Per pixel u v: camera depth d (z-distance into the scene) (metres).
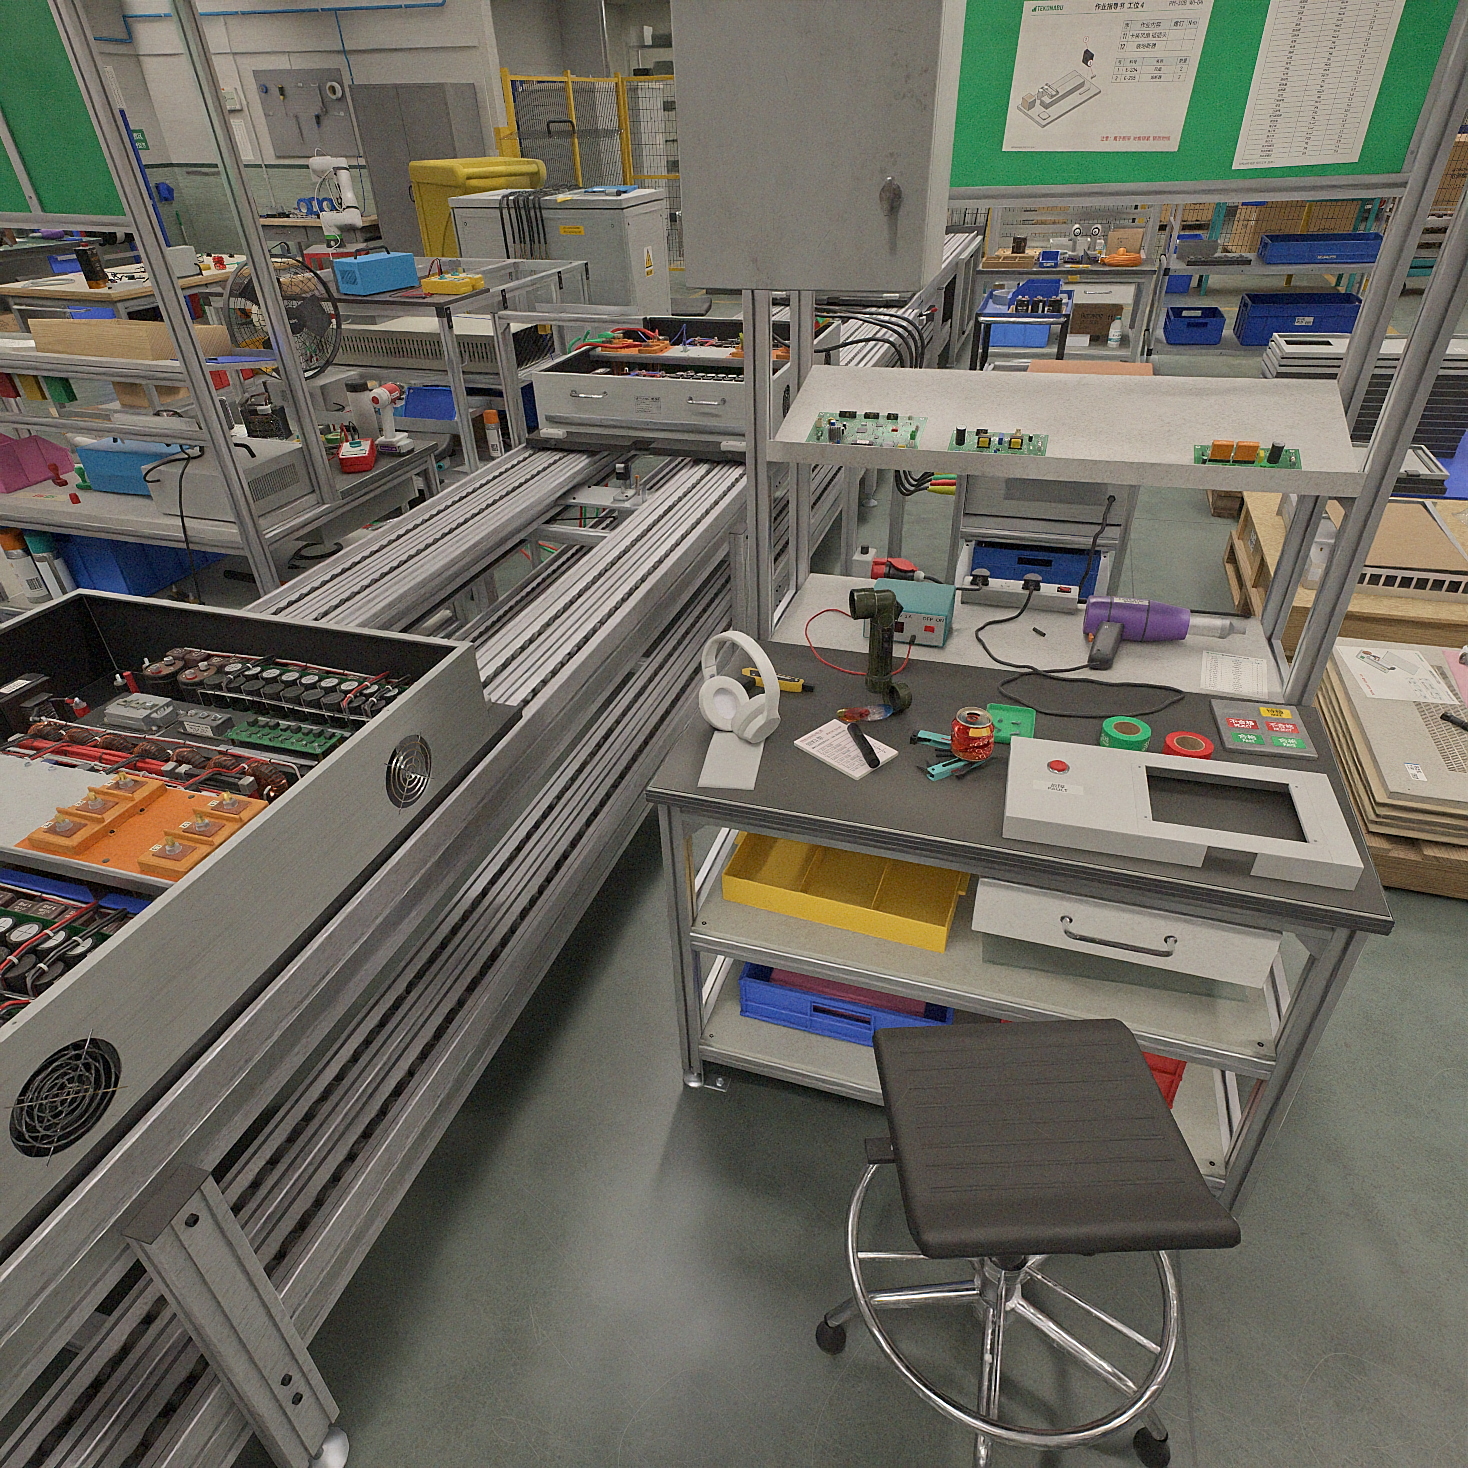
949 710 1.646
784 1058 1.780
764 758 1.540
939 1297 1.428
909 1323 1.527
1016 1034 1.316
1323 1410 1.426
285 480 2.597
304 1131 1.513
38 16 1.919
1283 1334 1.508
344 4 8.017
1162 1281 1.342
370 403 3.058
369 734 1.306
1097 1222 1.072
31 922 1.103
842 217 1.119
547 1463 1.390
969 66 1.561
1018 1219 1.082
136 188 2.046
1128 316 8.255
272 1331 1.219
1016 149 1.597
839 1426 1.415
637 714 2.521
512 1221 1.683
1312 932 1.272
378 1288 1.598
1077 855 1.321
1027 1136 1.187
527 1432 1.422
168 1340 1.268
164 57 8.725
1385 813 2.231
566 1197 1.715
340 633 1.594
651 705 2.570
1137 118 1.530
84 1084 0.990
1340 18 1.406
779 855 1.802
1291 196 1.517
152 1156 1.044
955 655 1.810
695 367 3.499
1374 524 1.450
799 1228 1.656
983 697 1.679
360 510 2.955
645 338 3.634
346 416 4.225
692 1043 1.827
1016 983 1.531
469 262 4.959
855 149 1.080
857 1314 1.454
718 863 1.812
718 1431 1.414
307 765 1.410
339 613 2.120
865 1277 1.586
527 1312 1.558
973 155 1.621
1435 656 2.732
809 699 1.690
